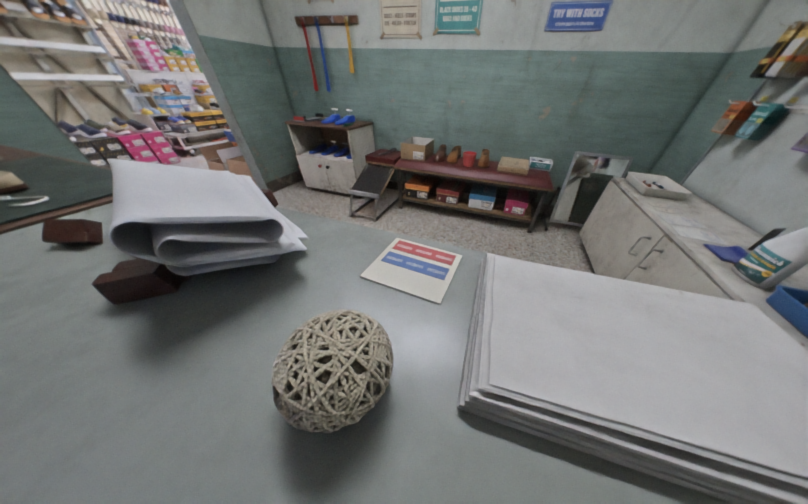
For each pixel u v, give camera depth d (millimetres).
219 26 1604
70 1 2437
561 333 169
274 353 176
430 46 1638
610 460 132
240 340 184
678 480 122
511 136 1822
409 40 1655
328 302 219
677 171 1422
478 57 1591
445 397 156
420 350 183
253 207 208
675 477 122
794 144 864
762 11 1134
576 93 1544
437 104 1850
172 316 199
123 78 2876
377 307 216
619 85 1456
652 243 965
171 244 179
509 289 203
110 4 2737
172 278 220
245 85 1842
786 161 876
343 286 236
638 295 205
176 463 125
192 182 244
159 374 161
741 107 1023
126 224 174
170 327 191
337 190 2219
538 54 1487
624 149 1646
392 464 128
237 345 180
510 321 176
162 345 178
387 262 266
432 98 1835
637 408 131
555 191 1971
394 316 209
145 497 115
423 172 1802
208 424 139
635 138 1590
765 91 1011
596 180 1701
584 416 128
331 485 120
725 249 790
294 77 2084
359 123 2005
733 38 1215
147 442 132
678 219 978
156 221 149
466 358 170
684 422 126
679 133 1483
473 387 143
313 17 1702
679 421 126
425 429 142
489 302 193
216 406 147
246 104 1881
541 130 1735
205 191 227
